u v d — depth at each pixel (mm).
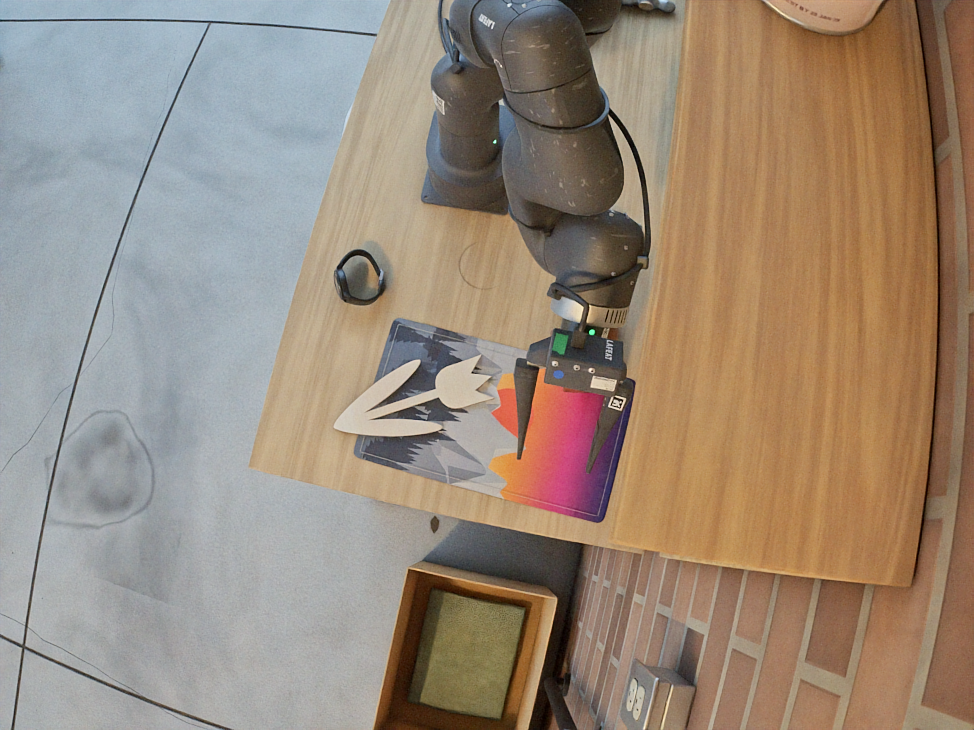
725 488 333
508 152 658
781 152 372
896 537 326
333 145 2031
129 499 1814
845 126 376
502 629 1692
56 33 2173
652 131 1081
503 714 1686
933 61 383
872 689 333
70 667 1715
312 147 2031
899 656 317
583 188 614
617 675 996
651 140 1078
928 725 270
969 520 289
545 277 1030
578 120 579
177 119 2065
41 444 1848
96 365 1897
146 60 2123
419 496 966
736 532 329
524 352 1006
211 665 1718
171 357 1899
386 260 1038
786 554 326
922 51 399
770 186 367
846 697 358
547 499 962
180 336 1912
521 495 963
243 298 1933
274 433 986
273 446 982
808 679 416
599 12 625
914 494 330
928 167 371
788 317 351
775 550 326
